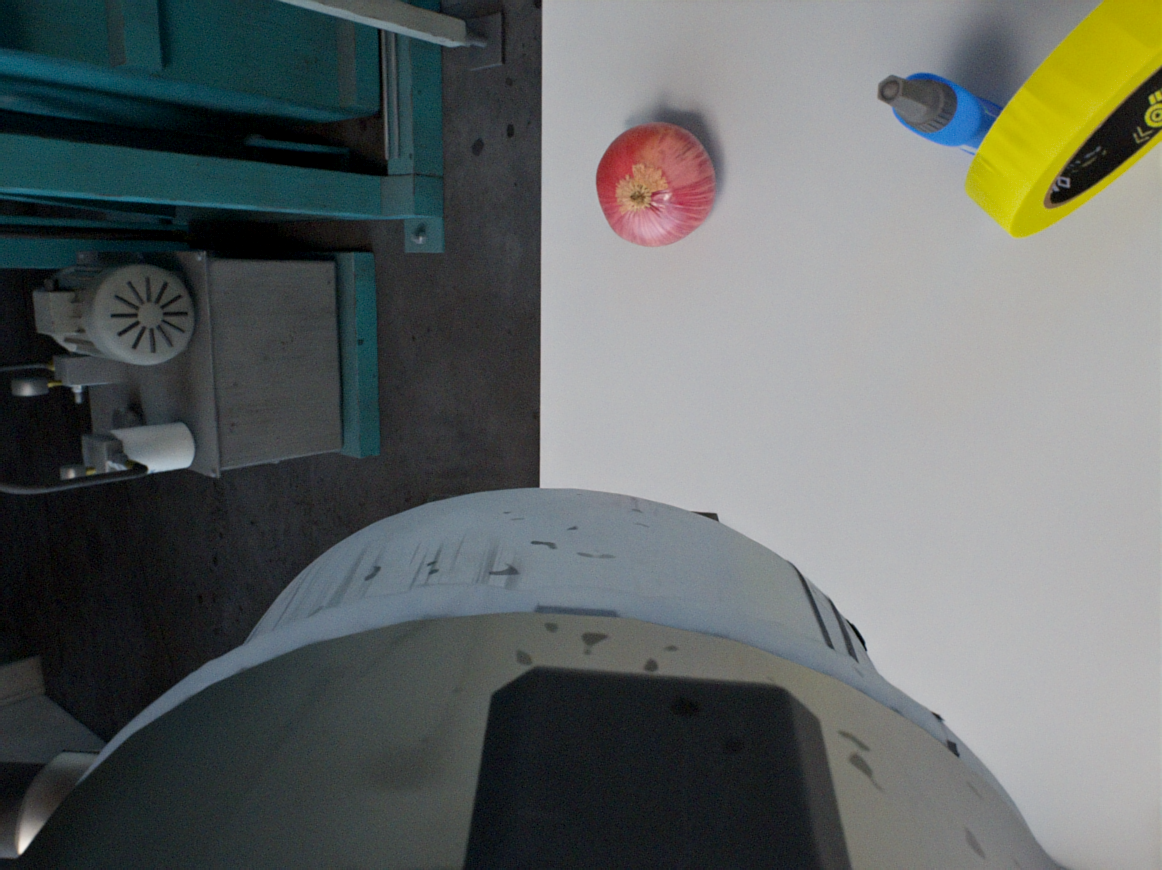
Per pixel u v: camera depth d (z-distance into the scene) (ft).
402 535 0.308
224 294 5.706
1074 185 1.161
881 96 1.056
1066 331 1.286
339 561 0.309
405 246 6.204
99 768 0.173
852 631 0.326
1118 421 1.260
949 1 1.327
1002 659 1.406
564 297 1.883
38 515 11.578
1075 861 1.379
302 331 6.174
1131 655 1.290
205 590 8.915
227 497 8.370
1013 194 1.028
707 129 1.612
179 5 5.026
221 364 5.752
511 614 0.165
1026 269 1.309
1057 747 1.372
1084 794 1.357
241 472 8.140
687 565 0.287
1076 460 1.301
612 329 1.813
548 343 1.930
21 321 11.033
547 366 1.941
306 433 6.307
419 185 5.754
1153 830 1.304
